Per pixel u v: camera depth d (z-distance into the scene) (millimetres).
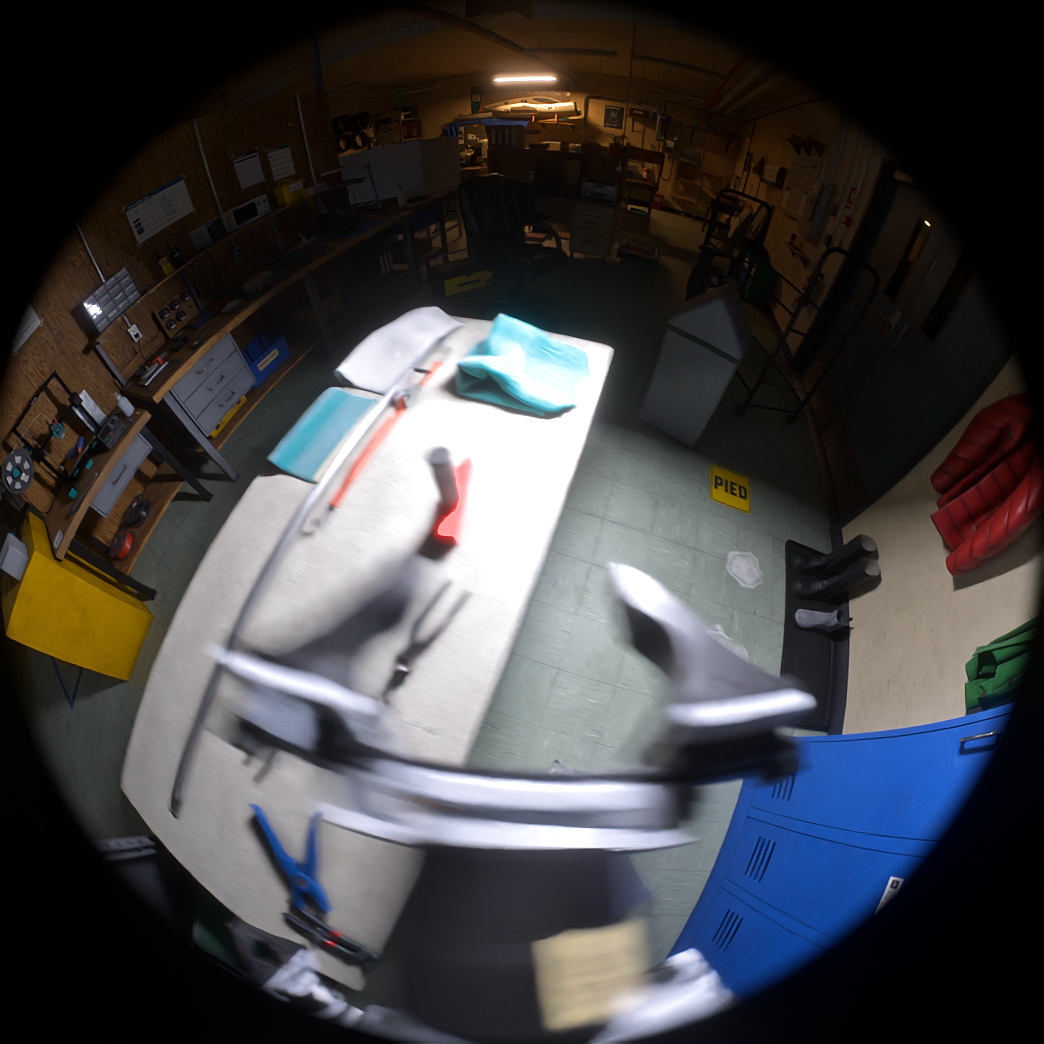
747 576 1411
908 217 599
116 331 907
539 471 764
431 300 2602
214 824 356
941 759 244
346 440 813
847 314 1514
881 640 915
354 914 313
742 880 611
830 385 1790
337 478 756
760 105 2016
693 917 655
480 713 528
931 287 643
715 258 3772
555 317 2428
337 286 2507
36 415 560
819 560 1341
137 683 1042
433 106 4407
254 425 1899
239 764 437
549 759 1077
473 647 582
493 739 1114
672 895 748
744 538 1509
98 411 892
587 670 1239
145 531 1255
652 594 124
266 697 74
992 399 394
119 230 579
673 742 73
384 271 2372
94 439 895
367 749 74
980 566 464
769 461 1761
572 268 3001
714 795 958
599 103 3764
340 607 107
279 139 1093
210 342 1157
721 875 717
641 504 1598
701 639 103
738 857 712
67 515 730
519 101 4101
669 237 4106
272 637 572
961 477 555
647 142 4298
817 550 1471
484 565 657
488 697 544
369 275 2399
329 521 701
